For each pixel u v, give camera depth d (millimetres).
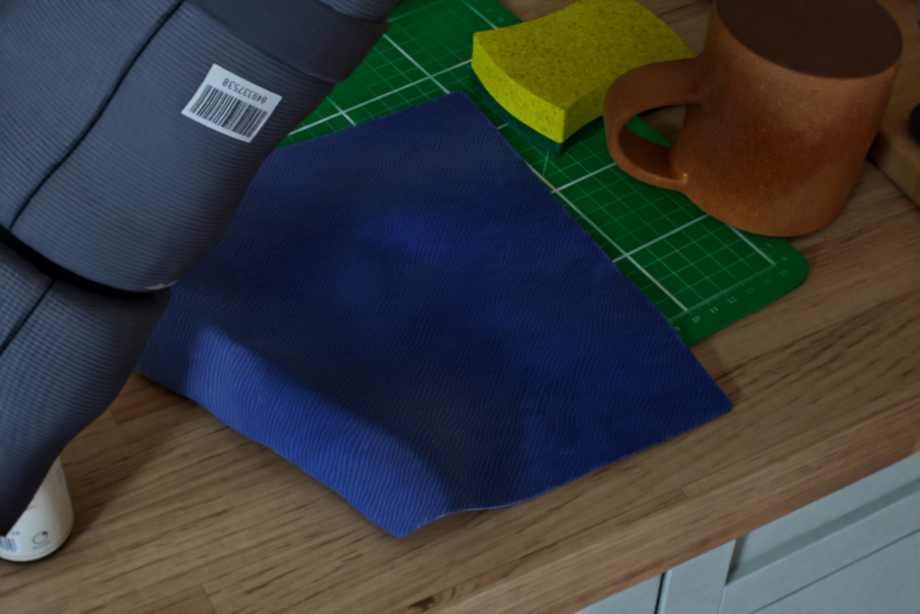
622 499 607
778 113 660
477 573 582
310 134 752
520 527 597
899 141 730
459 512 602
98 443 621
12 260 334
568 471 613
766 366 657
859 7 686
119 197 333
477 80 771
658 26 771
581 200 722
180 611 568
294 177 727
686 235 707
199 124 328
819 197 692
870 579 838
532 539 593
